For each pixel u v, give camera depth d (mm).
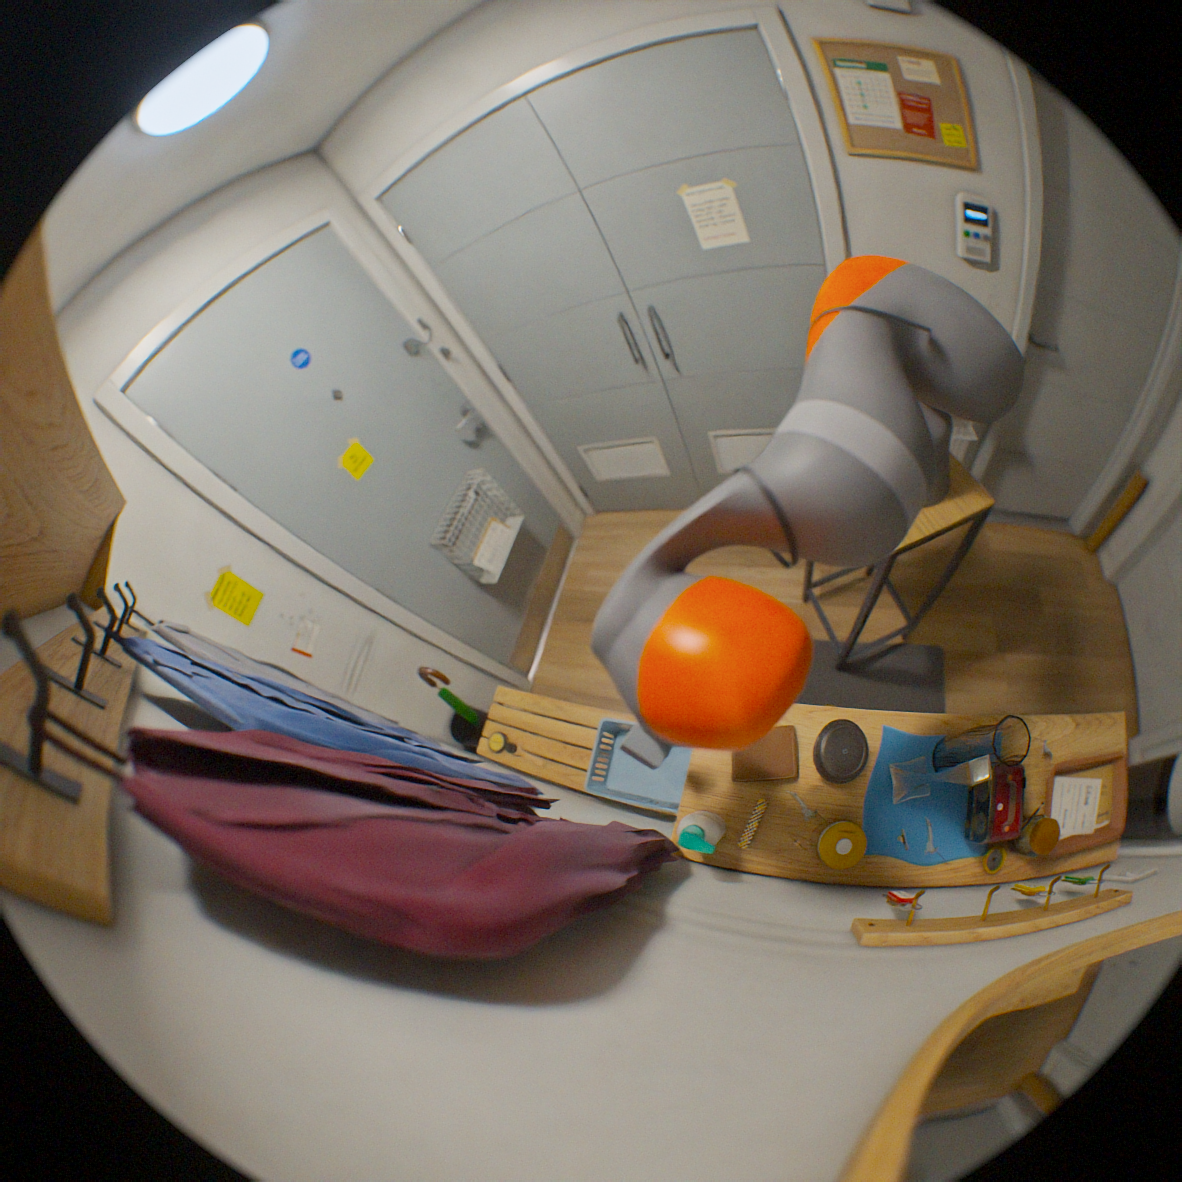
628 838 421
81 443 98
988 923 157
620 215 777
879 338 207
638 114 448
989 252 392
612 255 916
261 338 632
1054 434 773
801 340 1013
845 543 230
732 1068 81
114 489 241
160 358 377
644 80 338
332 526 986
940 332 185
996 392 183
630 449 1777
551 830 319
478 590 1602
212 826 86
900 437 194
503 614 1756
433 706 1390
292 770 255
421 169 614
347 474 1009
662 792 1041
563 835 298
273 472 783
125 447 363
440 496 1373
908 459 196
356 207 697
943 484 630
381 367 1037
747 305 967
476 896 148
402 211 763
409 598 1282
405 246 893
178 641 391
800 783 541
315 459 899
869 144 323
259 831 107
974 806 359
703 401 1397
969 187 265
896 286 191
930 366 212
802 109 306
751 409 1359
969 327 165
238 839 91
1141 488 457
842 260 689
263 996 51
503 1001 122
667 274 942
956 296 163
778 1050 90
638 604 270
